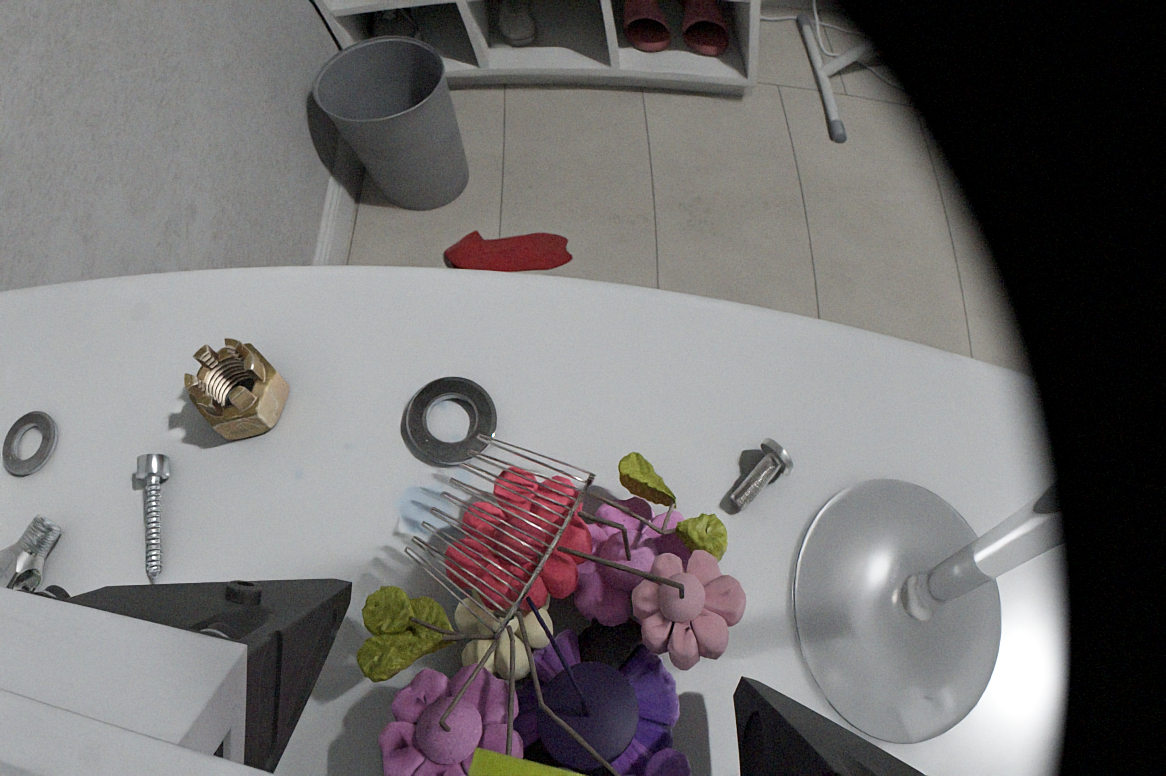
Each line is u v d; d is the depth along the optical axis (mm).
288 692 113
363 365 175
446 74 1037
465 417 156
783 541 102
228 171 925
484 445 149
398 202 1141
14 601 104
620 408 130
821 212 606
